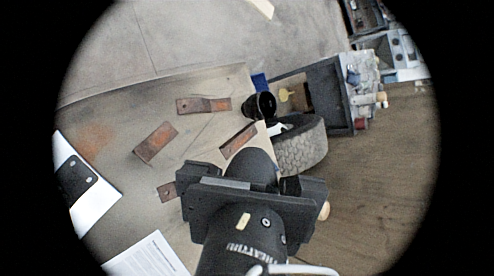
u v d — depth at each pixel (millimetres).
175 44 1199
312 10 2589
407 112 1277
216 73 519
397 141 938
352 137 1215
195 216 140
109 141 343
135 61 1030
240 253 91
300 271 85
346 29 3673
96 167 326
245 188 133
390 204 564
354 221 564
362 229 521
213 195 127
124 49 982
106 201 326
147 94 395
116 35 943
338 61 1076
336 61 1085
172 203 431
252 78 1637
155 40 1106
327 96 1278
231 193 126
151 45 1090
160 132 411
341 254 469
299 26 2294
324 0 2963
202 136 488
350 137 1227
